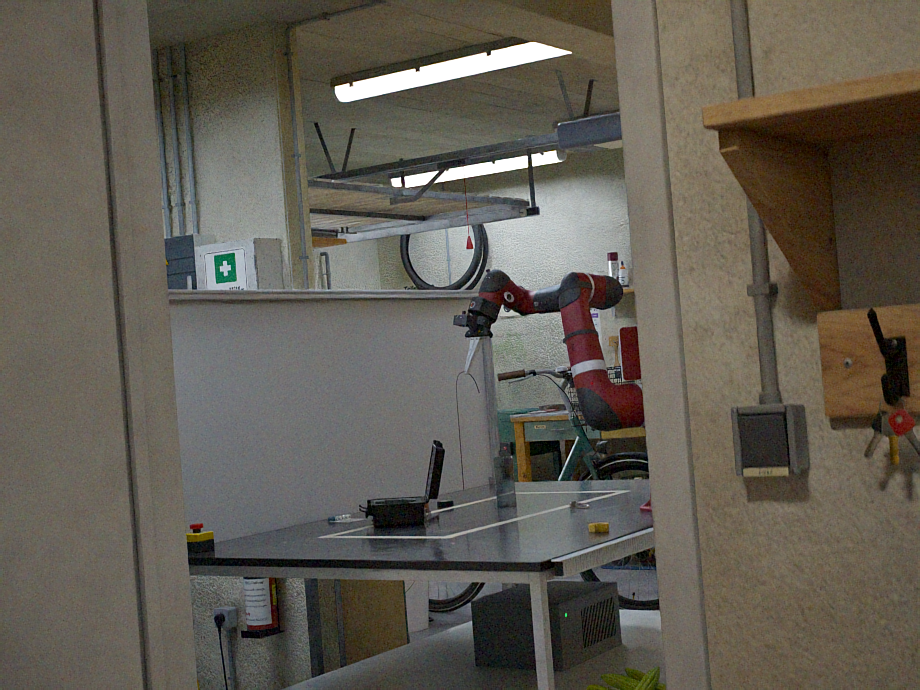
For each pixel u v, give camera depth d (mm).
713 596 1574
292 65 5020
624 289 8393
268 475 4542
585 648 4522
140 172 2222
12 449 1930
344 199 7156
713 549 1572
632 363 4285
